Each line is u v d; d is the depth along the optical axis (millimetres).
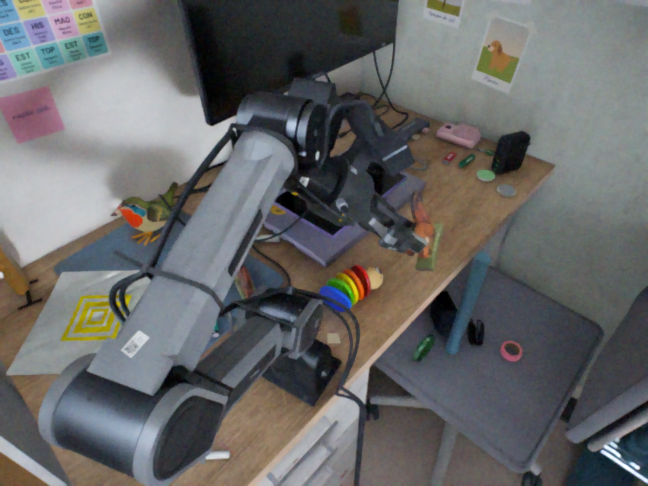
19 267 721
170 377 283
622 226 977
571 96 909
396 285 748
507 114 1027
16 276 701
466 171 987
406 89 1191
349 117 521
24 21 632
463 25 989
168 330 281
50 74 689
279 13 747
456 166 1002
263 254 801
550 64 905
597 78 858
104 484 529
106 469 542
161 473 256
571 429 673
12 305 733
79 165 791
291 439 564
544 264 1177
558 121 954
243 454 551
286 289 546
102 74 746
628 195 933
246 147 367
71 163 779
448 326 968
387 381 1411
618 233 992
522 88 971
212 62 696
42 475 705
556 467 1214
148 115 844
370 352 654
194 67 687
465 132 1042
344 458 1043
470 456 1239
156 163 907
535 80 942
